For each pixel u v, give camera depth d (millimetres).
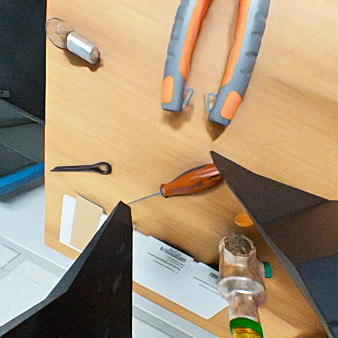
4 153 515
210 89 151
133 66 158
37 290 301
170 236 246
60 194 264
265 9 106
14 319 65
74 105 191
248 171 62
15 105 645
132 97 171
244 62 116
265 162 167
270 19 122
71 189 253
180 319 354
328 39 120
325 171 158
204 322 328
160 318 342
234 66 118
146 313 339
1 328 61
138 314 333
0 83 618
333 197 166
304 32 121
